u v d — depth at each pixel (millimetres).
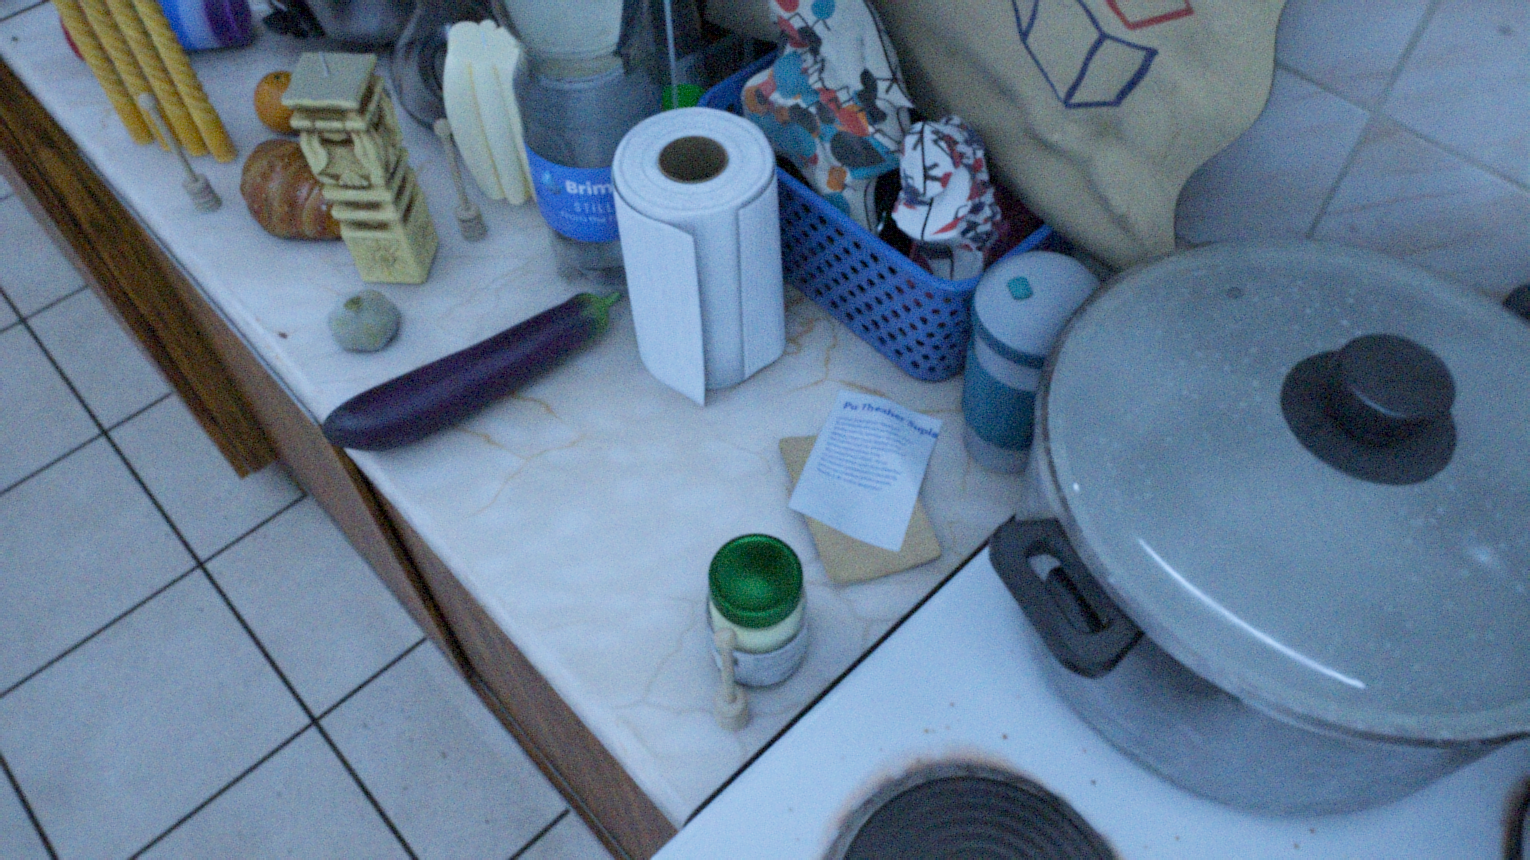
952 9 662
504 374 765
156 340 1407
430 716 1545
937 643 635
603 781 1054
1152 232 651
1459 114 589
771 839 573
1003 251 780
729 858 568
